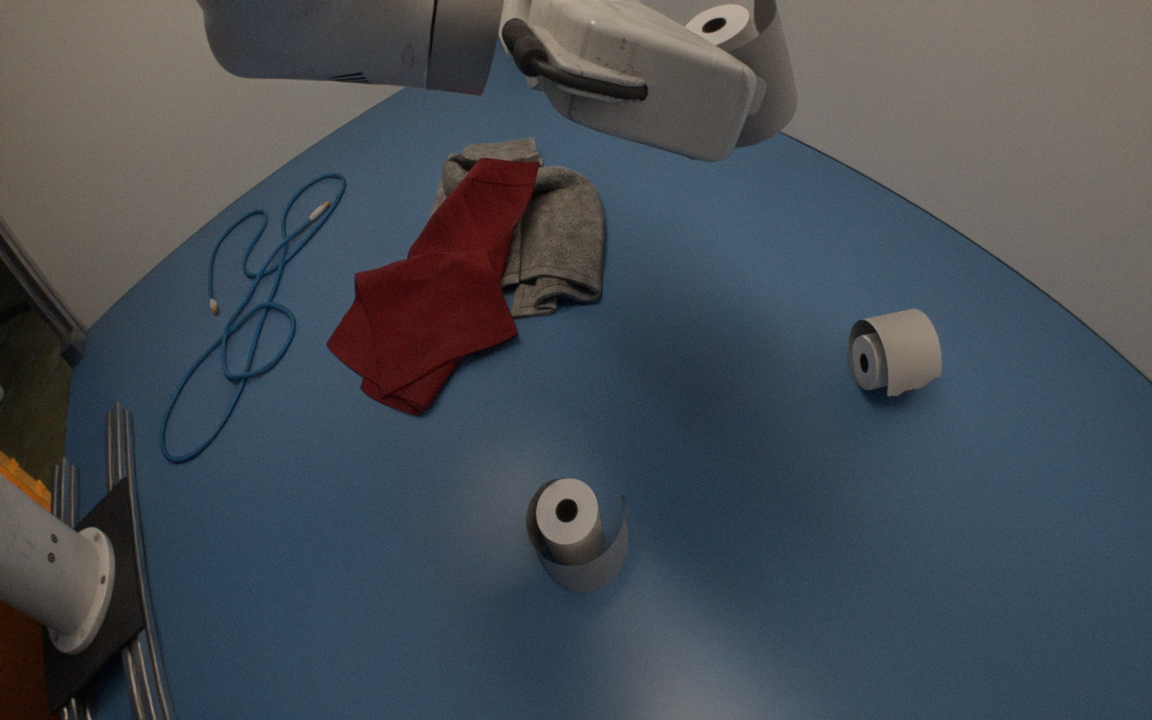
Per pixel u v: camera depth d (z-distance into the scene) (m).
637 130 0.169
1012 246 0.429
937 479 0.337
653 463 0.394
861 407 0.388
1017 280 0.431
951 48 0.385
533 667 0.316
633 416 0.421
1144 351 0.317
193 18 0.592
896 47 0.438
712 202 0.567
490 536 0.378
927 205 0.506
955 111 0.418
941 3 0.368
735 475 0.376
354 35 0.175
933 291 0.443
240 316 0.591
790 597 0.314
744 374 0.427
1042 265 0.404
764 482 0.368
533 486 0.398
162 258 0.735
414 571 0.368
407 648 0.333
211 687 0.319
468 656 0.326
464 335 0.486
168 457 0.462
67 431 0.528
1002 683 0.236
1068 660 0.224
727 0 0.583
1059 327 0.386
